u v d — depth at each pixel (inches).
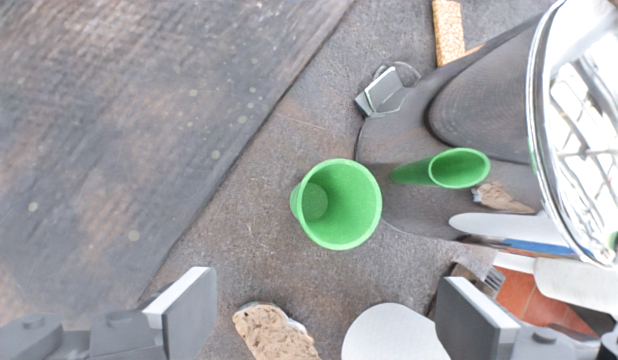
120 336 2.42
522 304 56.61
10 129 11.70
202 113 13.77
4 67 11.66
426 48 17.77
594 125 6.84
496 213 8.85
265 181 15.09
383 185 14.03
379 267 16.46
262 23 14.62
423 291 17.09
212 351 14.15
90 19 12.66
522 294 56.65
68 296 12.08
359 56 16.63
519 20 20.00
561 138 6.61
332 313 15.70
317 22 15.33
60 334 2.49
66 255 12.14
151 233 13.05
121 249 12.72
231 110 14.10
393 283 16.63
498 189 8.33
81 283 12.24
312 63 15.93
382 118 14.29
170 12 13.55
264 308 14.24
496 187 8.37
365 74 16.68
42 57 12.10
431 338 12.15
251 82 14.38
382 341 13.42
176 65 13.56
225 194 14.59
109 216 12.65
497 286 55.02
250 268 14.75
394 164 12.80
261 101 14.47
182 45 13.65
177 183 13.40
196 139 13.67
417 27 17.68
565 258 8.19
